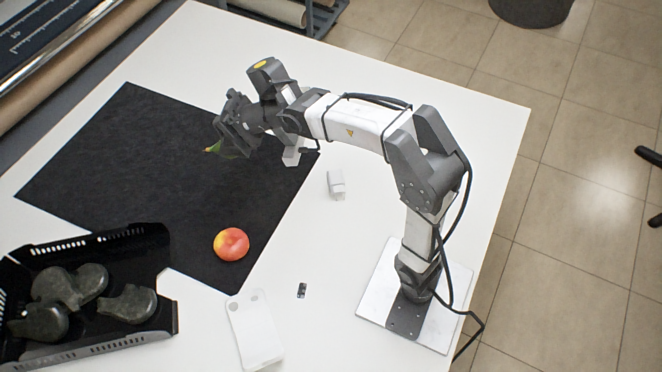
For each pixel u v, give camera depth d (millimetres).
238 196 1100
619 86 2379
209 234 1044
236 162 1154
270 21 2424
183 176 1130
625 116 2267
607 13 2700
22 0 1296
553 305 1746
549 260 1846
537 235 1906
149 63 1350
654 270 1828
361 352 911
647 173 2083
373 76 1331
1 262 951
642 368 1627
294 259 1017
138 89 1287
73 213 1070
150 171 1137
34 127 1329
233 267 1001
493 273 1813
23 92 1247
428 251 782
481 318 1715
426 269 850
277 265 1009
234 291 972
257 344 901
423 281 858
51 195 1096
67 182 1116
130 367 892
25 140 1303
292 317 947
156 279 976
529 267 1829
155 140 1190
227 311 925
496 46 2538
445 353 900
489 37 2579
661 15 2693
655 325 1710
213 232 1047
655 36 2592
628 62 2476
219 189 1110
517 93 2346
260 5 2357
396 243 1028
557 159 2121
